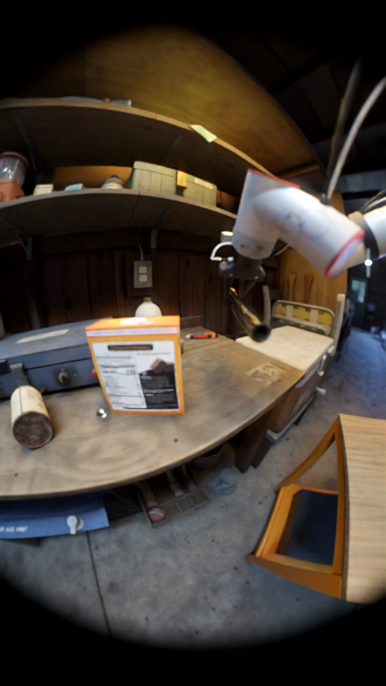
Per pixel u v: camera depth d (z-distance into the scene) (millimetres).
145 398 244
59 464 110
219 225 599
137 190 300
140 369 225
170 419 251
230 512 426
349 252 109
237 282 1005
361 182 622
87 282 583
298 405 583
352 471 137
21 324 412
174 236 714
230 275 295
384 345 2253
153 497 463
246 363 461
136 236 611
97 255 572
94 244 515
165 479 604
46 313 493
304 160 450
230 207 881
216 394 324
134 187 308
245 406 284
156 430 223
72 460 127
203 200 454
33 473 73
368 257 127
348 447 195
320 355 545
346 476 137
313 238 115
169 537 285
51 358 235
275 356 543
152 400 247
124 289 701
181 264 832
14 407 110
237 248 233
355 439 206
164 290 822
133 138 234
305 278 1037
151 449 185
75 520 109
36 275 385
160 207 410
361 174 473
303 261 1033
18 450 88
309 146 306
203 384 361
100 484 110
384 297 2976
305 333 816
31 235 284
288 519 265
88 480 108
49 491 65
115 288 674
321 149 500
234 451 828
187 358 495
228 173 519
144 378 231
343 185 845
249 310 222
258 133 341
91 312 648
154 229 604
